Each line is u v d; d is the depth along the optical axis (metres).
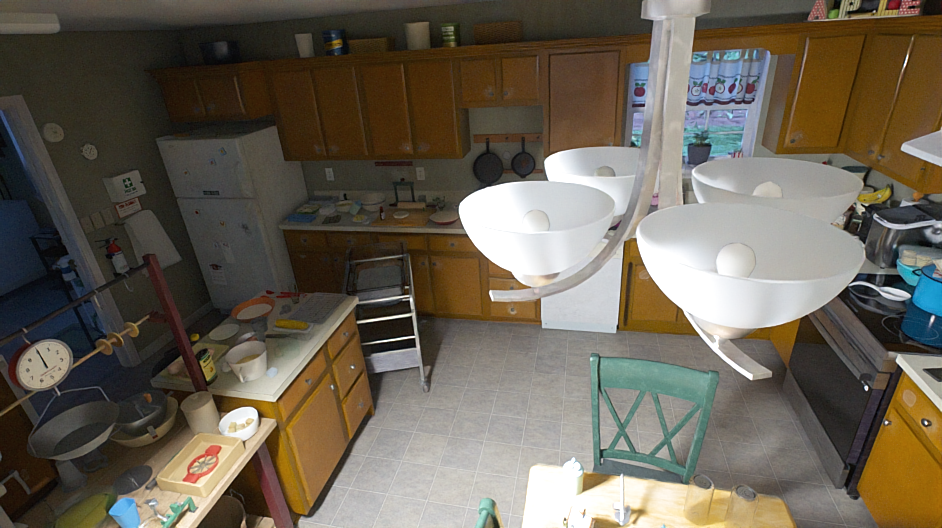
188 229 4.044
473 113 3.884
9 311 4.890
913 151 2.239
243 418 2.072
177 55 4.161
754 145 3.517
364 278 3.434
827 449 2.458
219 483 1.777
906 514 1.943
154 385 2.199
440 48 3.387
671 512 1.590
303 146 4.003
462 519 2.438
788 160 0.895
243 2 2.281
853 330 2.272
